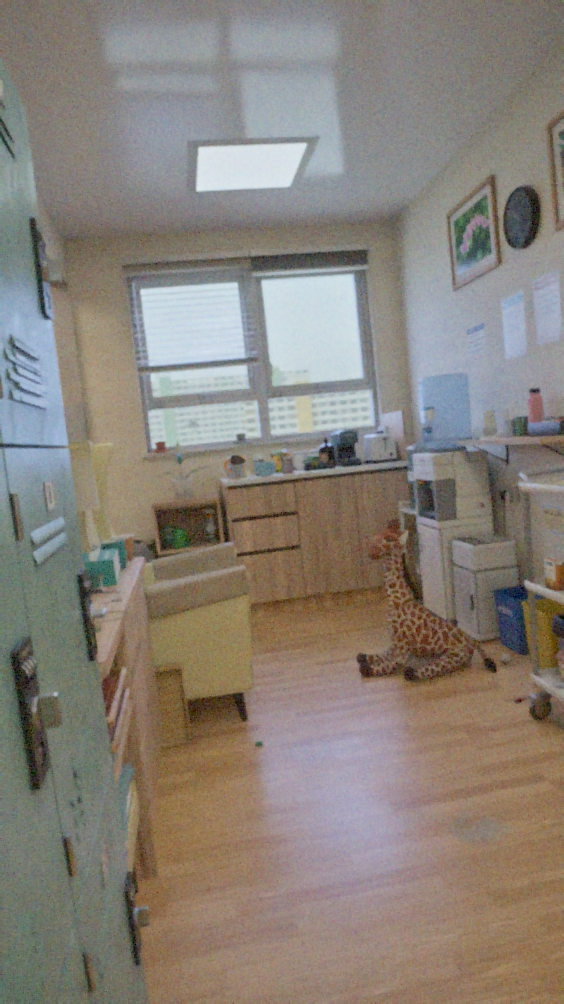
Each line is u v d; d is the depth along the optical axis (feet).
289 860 5.608
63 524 2.908
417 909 4.858
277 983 4.305
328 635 11.930
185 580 8.183
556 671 7.823
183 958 4.607
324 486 13.551
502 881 5.055
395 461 14.058
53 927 1.985
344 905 4.986
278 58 8.083
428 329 13.780
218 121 9.545
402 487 13.817
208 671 8.303
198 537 14.960
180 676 8.051
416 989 4.138
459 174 11.491
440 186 12.322
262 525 13.420
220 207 13.069
